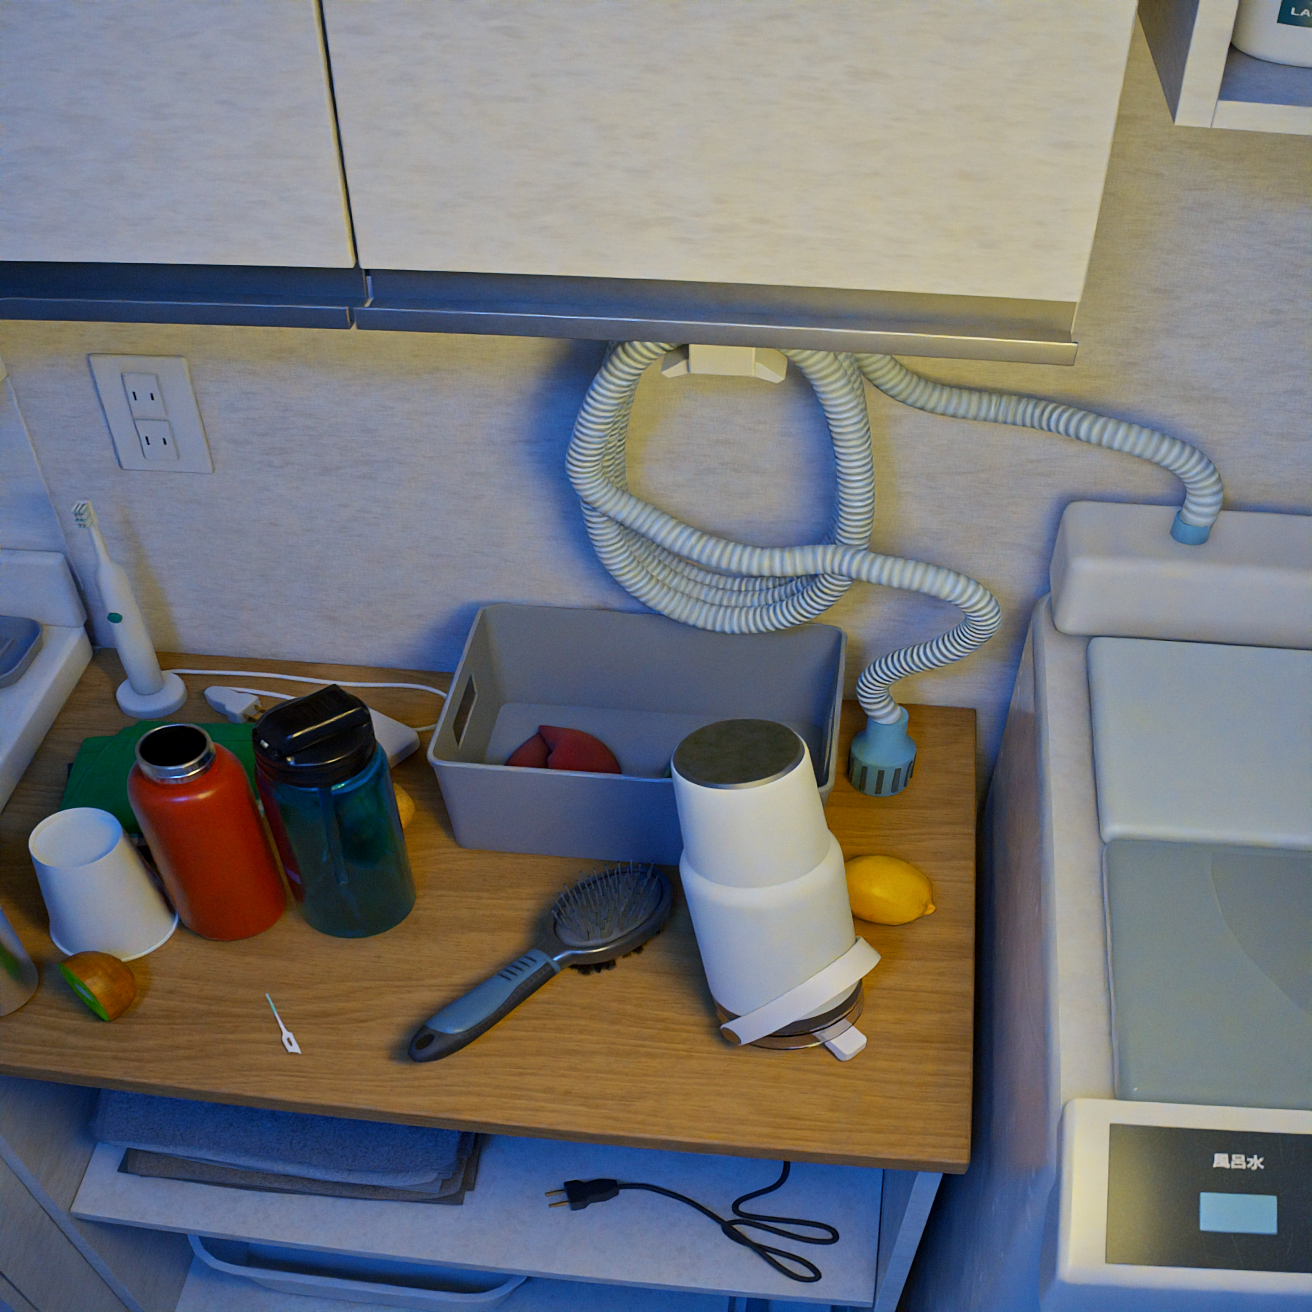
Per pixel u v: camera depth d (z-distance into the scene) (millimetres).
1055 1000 875
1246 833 935
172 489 1250
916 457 1148
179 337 1136
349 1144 1291
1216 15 670
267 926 1137
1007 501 1169
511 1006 1065
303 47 711
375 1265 1667
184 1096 1058
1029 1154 860
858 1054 1069
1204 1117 791
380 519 1251
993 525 1188
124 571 1328
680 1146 1026
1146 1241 755
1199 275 1008
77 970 1057
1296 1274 742
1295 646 1081
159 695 1322
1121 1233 758
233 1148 1294
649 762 1277
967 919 1157
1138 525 1076
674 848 1176
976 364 1081
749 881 949
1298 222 970
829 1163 1023
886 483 1169
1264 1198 763
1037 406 1047
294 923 1157
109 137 756
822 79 698
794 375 1105
